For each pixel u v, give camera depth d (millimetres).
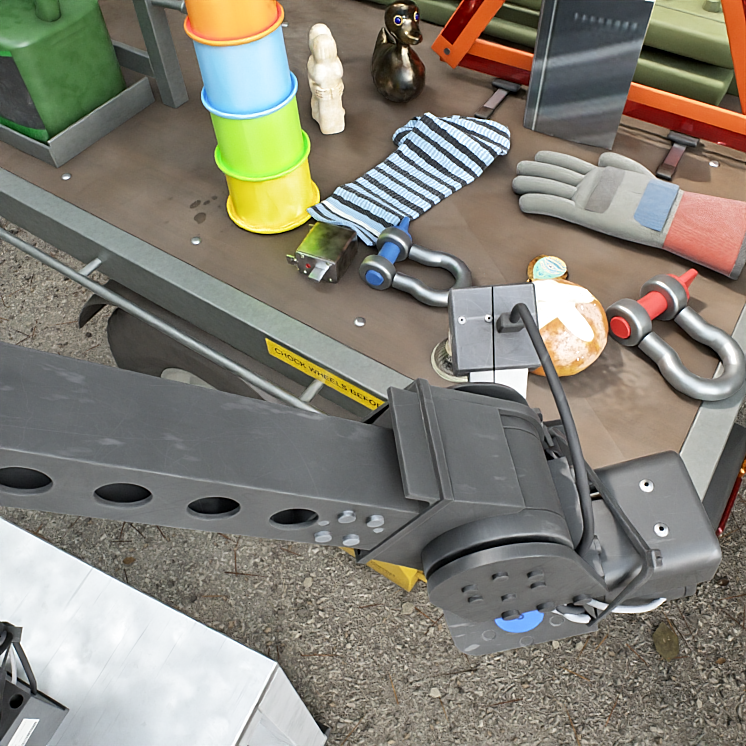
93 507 192
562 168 730
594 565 275
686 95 837
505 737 971
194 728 512
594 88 736
